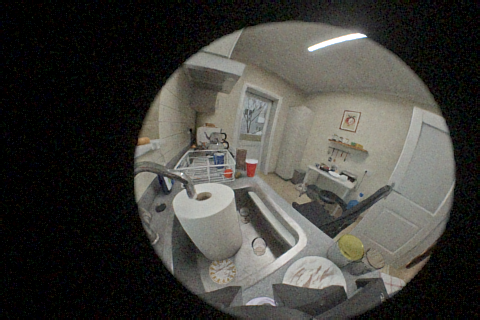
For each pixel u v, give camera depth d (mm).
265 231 429
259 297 99
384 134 1214
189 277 91
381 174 1355
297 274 165
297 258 215
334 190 2067
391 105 984
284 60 1003
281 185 2316
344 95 1531
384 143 1245
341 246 191
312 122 2193
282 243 379
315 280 155
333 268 182
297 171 2375
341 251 182
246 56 849
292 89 1894
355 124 1538
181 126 504
